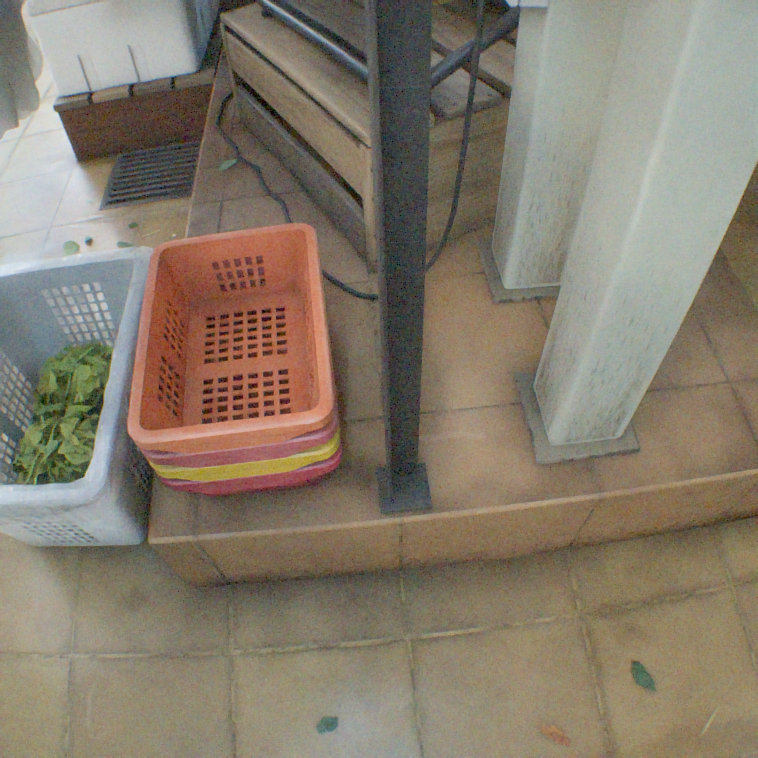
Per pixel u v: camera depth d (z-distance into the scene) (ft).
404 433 1.790
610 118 1.261
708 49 0.908
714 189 1.175
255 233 1.989
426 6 0.806
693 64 0.934
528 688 2.069
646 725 1.958
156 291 1.873
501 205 2.324
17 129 4.433
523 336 2.336
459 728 2.003
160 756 1.960
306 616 2.254
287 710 2.058
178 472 1.702
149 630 2.229
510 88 2.194
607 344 1.597
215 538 1.928
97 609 2.275
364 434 2.119
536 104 1.760
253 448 1.644
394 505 1.954
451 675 2.112
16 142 4.309
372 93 0.842
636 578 2.275
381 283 1.158
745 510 2.274
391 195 1.095
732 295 2.434
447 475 2.020
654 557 2.317
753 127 1.044
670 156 1.103
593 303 1.529
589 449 2.022
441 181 2.339
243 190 2.913
